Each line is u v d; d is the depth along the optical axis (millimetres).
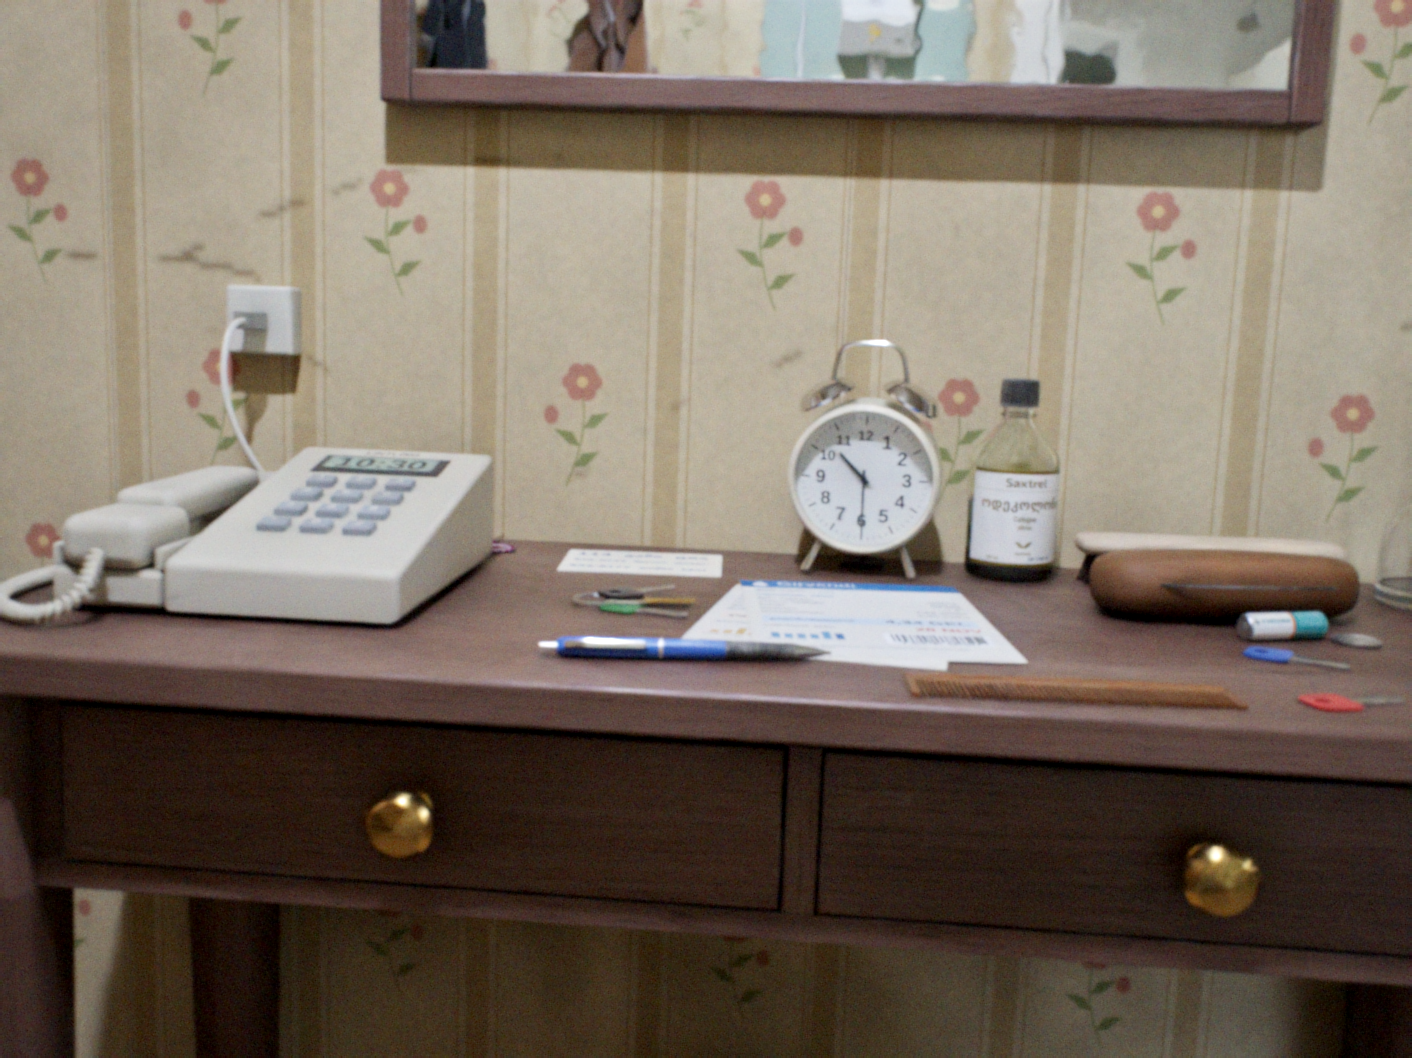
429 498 799
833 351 953
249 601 702
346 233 970
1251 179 913
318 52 953
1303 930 635
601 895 663
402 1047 1061
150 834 679
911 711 597
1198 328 930
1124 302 932
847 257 943
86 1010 1080
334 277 976
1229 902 604
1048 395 945
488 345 974
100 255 988
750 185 941
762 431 966
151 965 1069
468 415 982
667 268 955
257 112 963
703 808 652
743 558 946
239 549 720
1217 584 774
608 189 950
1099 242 927
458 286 969
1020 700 611
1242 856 604
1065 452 950
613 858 659
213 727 667
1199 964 644
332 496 788
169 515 729
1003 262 935
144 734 671
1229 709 609
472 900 671
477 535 849
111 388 1002
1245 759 588
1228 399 935
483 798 661
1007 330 941
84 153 978
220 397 996
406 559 713
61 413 1009
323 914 1050
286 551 718
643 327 962
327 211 969
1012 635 740
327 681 618
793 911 658
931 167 929
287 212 972
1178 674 669
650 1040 1043
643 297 959
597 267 959
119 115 972
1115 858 638
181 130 970
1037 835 640
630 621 739
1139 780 632
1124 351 936
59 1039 723
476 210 960
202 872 682
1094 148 918
